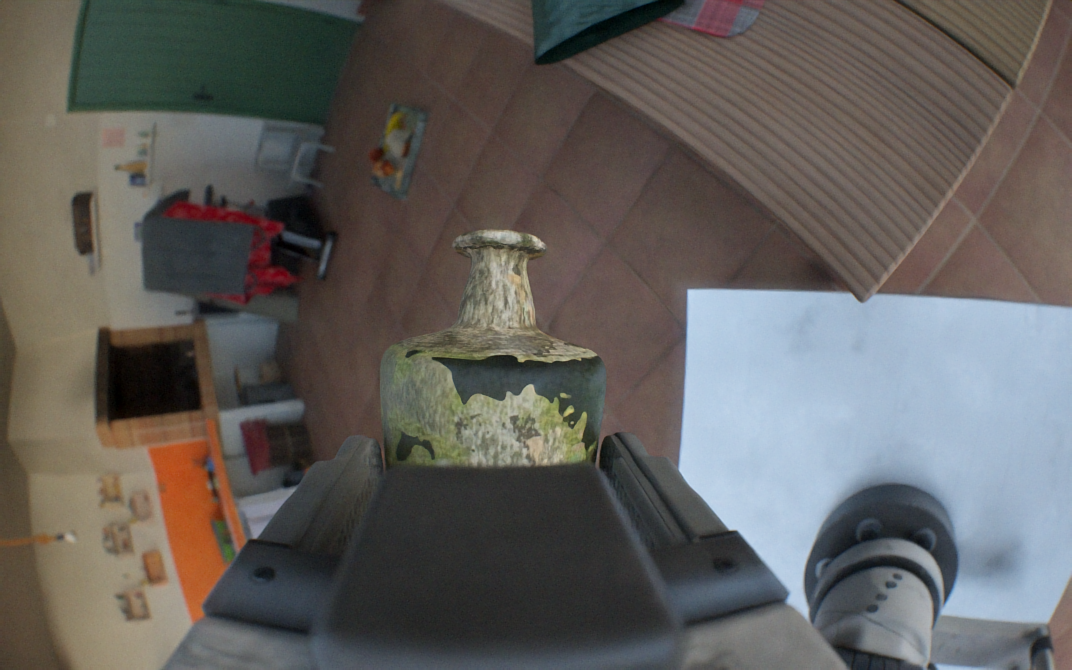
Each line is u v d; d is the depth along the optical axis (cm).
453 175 179.9
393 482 5.3
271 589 5.6
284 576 5.9
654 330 119.6
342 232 270.5
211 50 200.8
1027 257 46.9
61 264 218.0
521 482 5.5
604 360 132.7
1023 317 19.5
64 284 229.7
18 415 192.1
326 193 292.2
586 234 133.7
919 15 11.8
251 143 271.9
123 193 226.4
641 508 10.5
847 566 24.4
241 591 5.3
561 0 25.9
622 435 14.7
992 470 21.5
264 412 338.2
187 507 298.5
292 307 351.8
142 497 275.7
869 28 14.0
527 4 30.8
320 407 328.5
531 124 145.8
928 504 24.4
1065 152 33.0
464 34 169.2
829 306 33.7
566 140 135.6
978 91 10.5
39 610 140.8
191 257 212.6
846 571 24.4
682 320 113.2
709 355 43.0
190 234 203.5
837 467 33.4
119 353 301.4
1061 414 16.0
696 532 8.9
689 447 45.2
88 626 171.2
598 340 133.8
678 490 10.9
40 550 177.6
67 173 181.3
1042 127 36.7
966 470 23.6
